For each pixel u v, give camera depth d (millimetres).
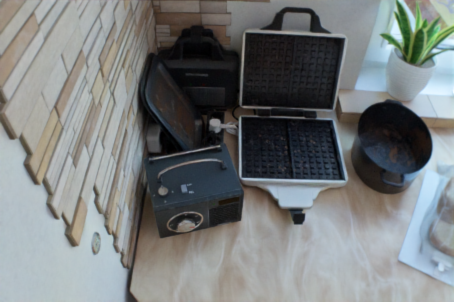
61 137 518
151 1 1102
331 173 1119
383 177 1025
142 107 1049
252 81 1213
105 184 732
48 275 499
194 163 946
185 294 916
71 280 583
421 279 933
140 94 963
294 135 1210
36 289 461
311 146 1186
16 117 390
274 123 1241
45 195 494
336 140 1182
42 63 444
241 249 997
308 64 1173
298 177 1102
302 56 1158
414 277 938
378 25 1266
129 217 938
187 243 1007
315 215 1065
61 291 542
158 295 912
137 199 1016
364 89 1337
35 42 425
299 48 1144
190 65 1152
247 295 916
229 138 1249
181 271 955
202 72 1167
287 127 1222
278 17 1079
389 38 1160
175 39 1200
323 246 1003
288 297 912
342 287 927
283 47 1144
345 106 1276
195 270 958
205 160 951
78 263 616
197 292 920
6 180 395
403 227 1037
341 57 1138
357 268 960
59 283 536
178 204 920
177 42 1117
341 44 1115
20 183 426
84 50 590
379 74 1397
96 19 642
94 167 665
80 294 621
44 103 462
